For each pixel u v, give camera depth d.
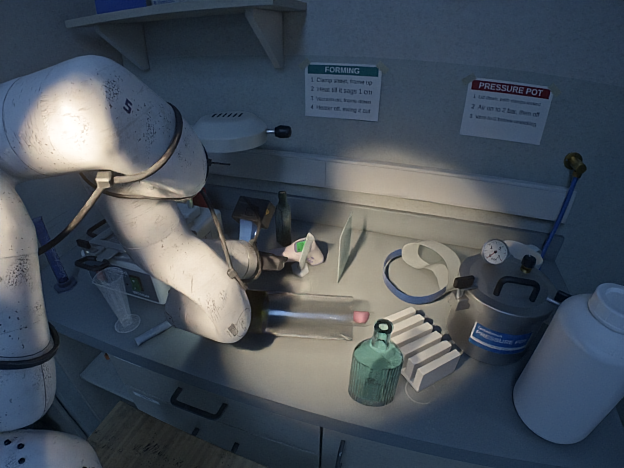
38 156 0.218
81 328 0.643
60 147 0.210
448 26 0.675
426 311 0.698
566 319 0.400
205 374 0.566
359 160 0.878
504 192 0.789
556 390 0.409
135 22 0.838
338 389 0.545
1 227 0.192
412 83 0.759
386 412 0.508
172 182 0.305
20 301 0.202
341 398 0.531
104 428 0.519
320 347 0.620
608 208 0.748
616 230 0.766
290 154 0.917
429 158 0.836
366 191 0.905
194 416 0.691
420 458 0.518
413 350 0.552
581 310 0.396
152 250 0.390
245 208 0.617
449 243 0.915
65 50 0.761
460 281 0.540
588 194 0.750
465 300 0.555
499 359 0.565
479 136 0.768
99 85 0.208
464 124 0.766
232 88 0.896
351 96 0.813
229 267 0.459
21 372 0.197
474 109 0.742
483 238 0.876
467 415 0.497
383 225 0.949
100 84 0.209
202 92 0.927
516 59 0.664
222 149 0.691
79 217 0.262
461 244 0.905
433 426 0.485
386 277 0.763
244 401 0.556
